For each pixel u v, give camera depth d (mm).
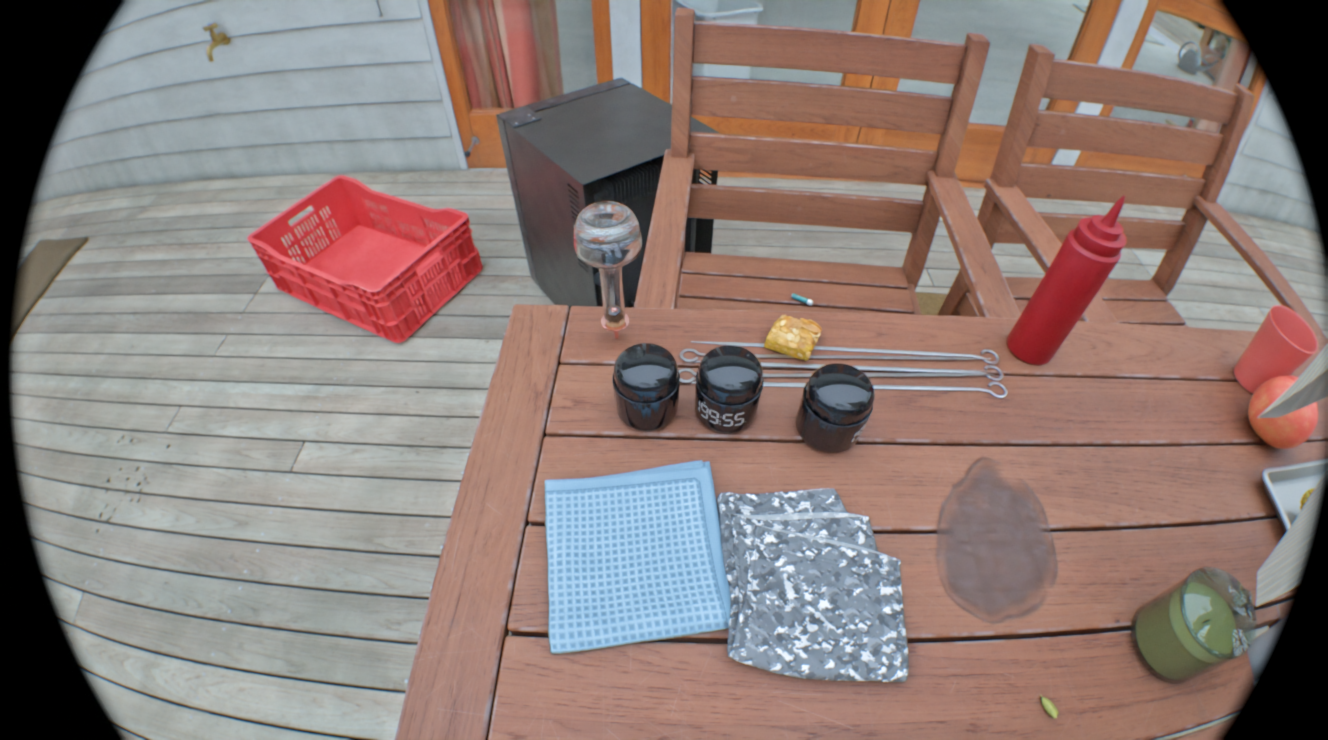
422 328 1691
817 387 510
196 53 1872
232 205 2149
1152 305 1147
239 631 1100
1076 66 903
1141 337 661
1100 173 1031
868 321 670
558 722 396
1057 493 520
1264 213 2242
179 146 2163
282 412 1479
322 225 1877
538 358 625
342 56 1922
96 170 2217
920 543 489
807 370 626
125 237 2030
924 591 461
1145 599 449
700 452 548
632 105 1447
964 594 457
